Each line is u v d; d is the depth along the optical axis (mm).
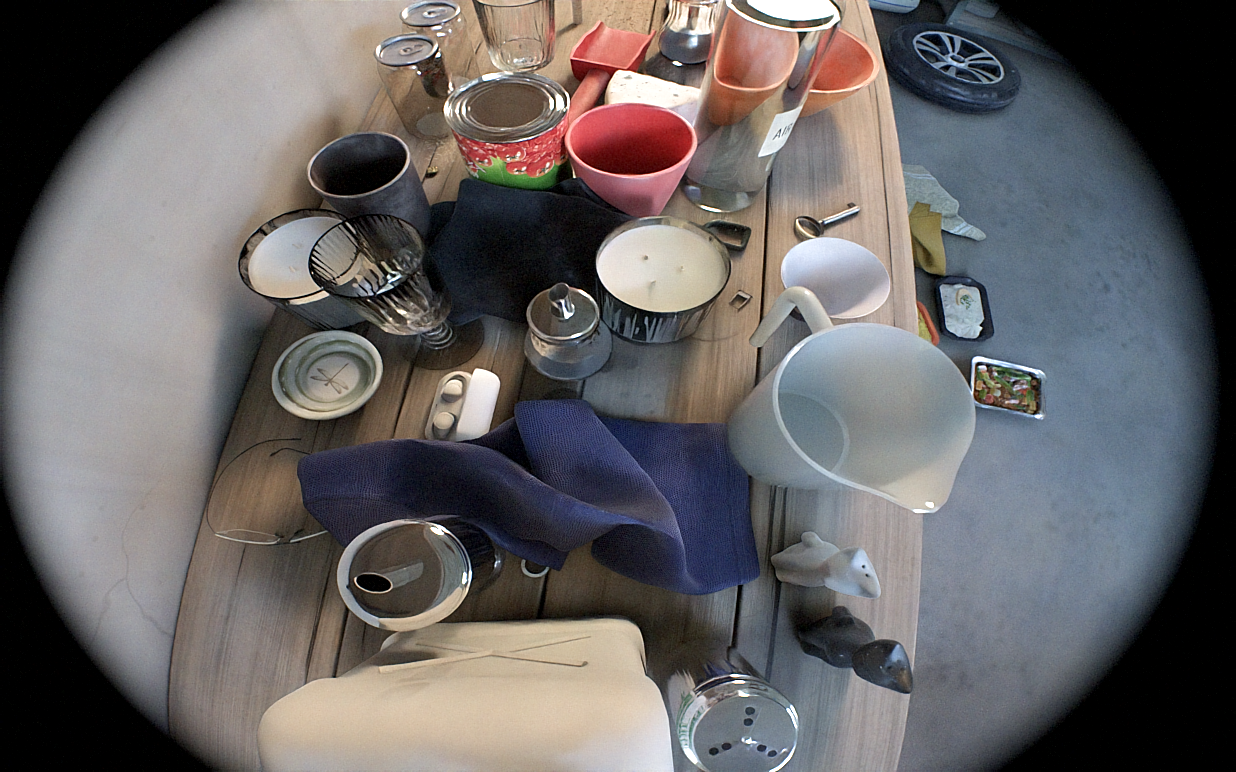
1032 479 1174
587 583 401
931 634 1062
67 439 282
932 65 1493
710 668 309
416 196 430
